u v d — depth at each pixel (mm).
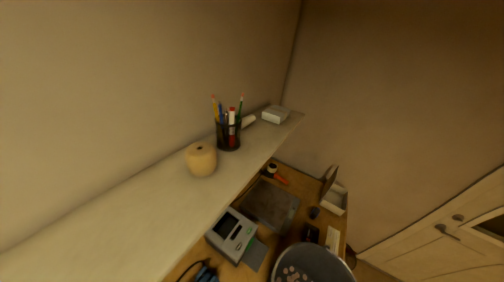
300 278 580
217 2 315
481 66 436
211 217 260
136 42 224
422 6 456
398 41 560
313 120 983
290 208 838
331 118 909
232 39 409
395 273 1200
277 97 947
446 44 469
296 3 638
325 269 499
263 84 700
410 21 502
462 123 549
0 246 161
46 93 157
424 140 675
